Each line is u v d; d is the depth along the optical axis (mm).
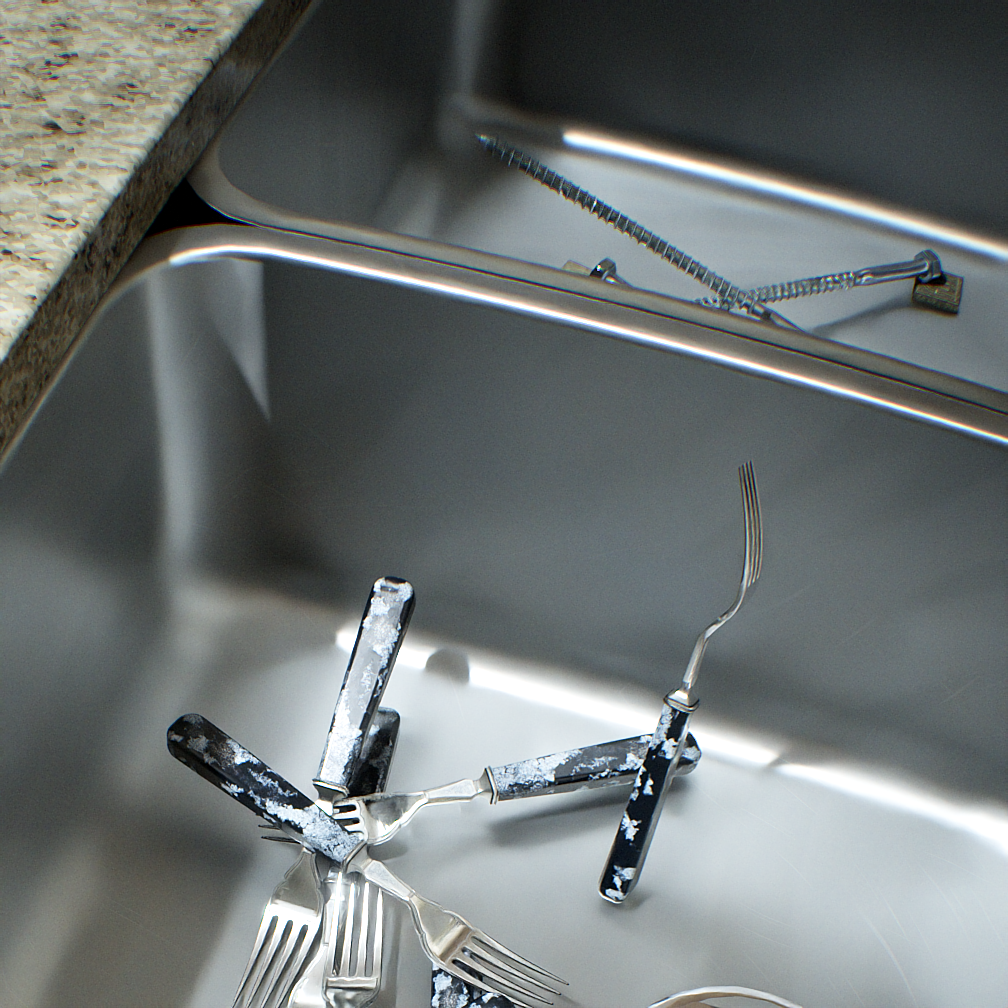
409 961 664
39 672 607
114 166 538
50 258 515
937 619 619
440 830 691
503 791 671
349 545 701
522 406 598
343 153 759
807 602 637
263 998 655
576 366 571
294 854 685
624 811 650
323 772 657
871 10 772
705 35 822
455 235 866
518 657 720
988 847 686
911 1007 656
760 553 595
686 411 573
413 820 693
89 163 540
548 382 583
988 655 626
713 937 670
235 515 698
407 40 798
